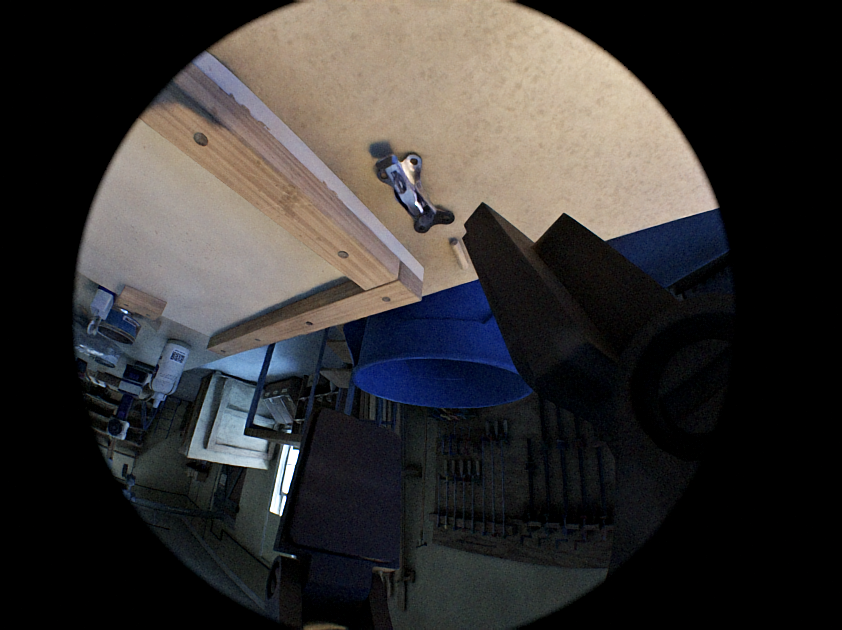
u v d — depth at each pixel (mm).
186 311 407
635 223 224
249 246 268
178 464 7155
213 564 4242
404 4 118
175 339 577
